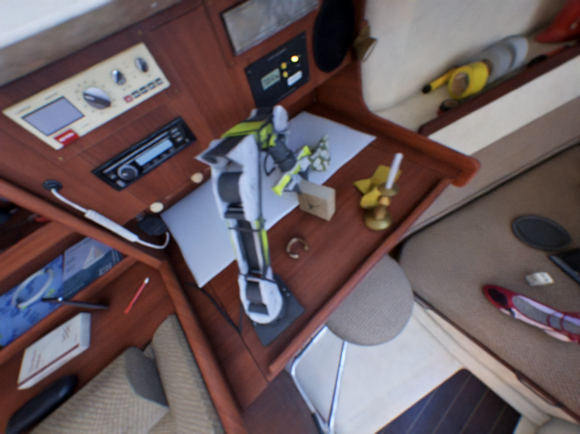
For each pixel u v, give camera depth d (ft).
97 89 1.228
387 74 2.594
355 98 2.854
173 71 1.470
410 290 2.227
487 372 2.848
